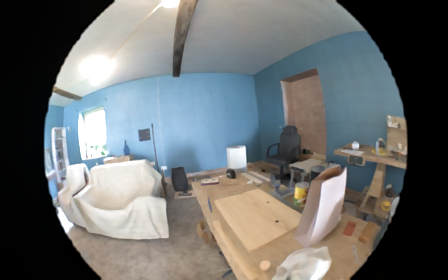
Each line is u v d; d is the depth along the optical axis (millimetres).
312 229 303
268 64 3027
